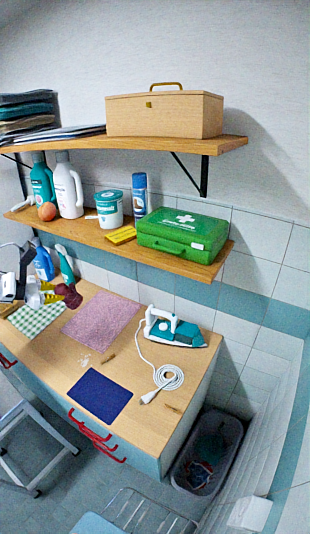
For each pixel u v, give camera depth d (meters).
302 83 0.460
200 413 1.600
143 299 1.231
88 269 1.349
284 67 0.459
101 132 0.673
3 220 1.179
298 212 0.652
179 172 0.786
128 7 0.521
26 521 0.888
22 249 0.639
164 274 1.063
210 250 0.654
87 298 1.287
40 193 0.990
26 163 1.171
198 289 1.008
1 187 1.106
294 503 0.293
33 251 0.645
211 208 0.792
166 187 0.842
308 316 0.798
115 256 1.168
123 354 0.999
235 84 0.548
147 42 0.577
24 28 0.702
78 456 1.318
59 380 0.882
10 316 1.131
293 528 0.236
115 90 0.723
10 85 0.927
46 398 1.238
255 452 0.802
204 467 1.234
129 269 1.165
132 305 1.238
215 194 0.764
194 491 1.114
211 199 0.776
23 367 1.017
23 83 0.884
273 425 0.755
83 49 0.674
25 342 1.029
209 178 0.745
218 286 0.947
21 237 1.320
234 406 1.355
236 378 1.195
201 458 1.296
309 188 0.600
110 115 0.536
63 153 0.839
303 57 0.418
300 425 0.497
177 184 0.814
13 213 1.080
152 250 0.758
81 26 0.618
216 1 0.421
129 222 0.928
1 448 1.228
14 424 1.283
